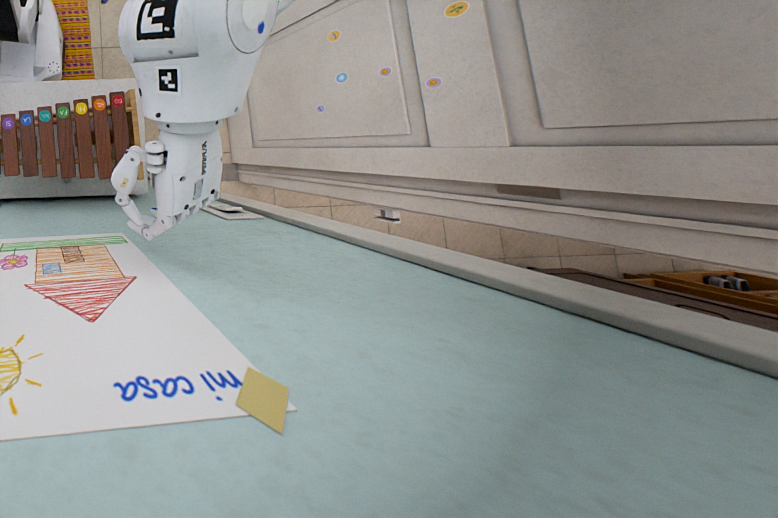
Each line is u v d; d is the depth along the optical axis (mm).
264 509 96
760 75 429
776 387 135
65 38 1771
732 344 148
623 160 534
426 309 204
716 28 455
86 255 326
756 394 131
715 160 460
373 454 112
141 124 667
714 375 142
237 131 1639
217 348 171
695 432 116
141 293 238
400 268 270
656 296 1273
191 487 103
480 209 743
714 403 128
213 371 154
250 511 96
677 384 138
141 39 205
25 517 96
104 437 122
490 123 693
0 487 105
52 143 530
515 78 657
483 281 232
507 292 220
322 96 1119
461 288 231
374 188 979
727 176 452
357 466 108
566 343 167
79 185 656
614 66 539
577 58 576
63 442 120
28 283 262
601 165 556
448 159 770
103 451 116
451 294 223
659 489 98
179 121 194
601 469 104
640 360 153
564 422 122
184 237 381
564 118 595
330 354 165
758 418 121
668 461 106
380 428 122
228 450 115
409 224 1693
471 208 759
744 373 143
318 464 109
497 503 96
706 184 467
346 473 106
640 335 172
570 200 613
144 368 158
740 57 440
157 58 206
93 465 111
